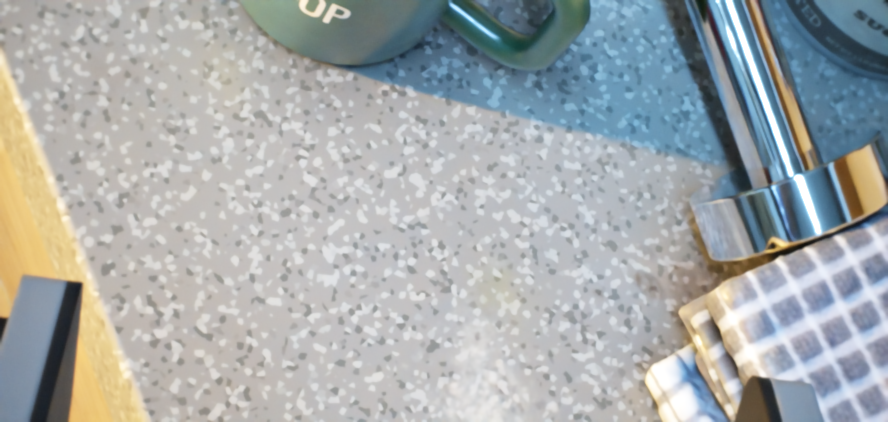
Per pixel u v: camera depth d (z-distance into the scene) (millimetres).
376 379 641
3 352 215
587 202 682
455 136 676
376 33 644
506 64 662
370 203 659
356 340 643
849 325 625
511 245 669
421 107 675
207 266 636
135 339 622
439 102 678
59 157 634
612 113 696
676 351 674
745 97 652
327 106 666
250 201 647
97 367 647
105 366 636
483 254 665
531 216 674
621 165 690
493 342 656
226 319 633
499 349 656
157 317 626
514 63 658
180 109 650
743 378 620
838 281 627
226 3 667
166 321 627
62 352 217
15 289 929
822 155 651
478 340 655
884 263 633
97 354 641
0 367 213
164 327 626
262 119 658
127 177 638
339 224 654
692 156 700
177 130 648
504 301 662
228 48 662
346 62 665
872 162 642
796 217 635
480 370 652
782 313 620
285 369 633
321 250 649
